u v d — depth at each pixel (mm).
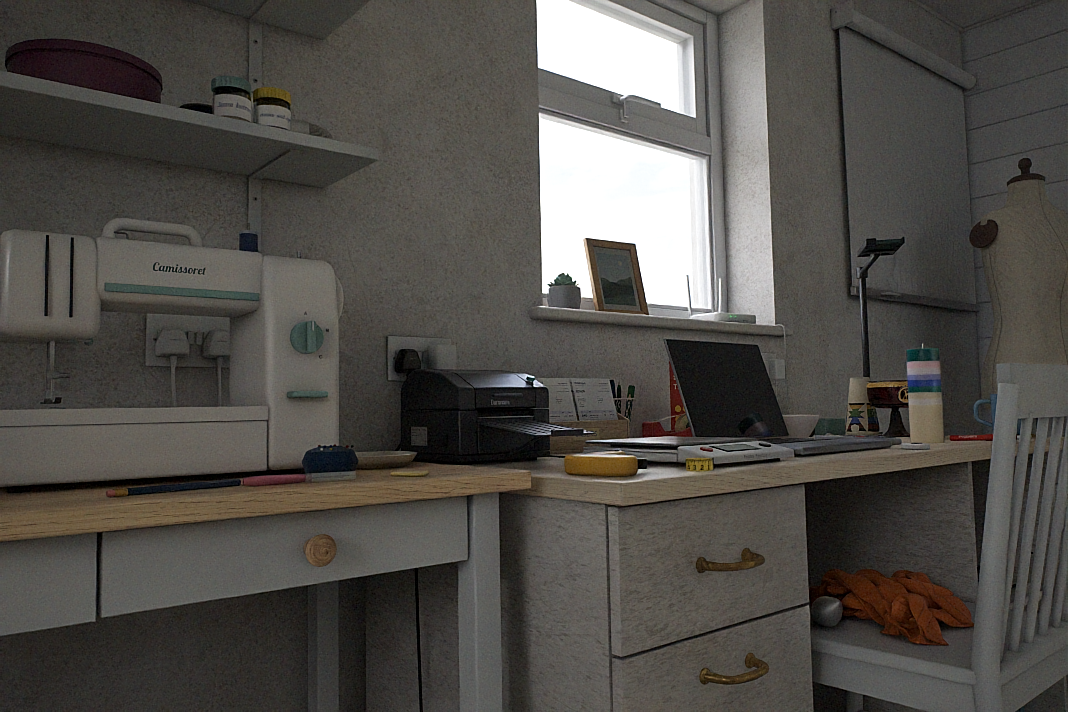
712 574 1076
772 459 1266
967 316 3178
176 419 945
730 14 2517
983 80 3234
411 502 966
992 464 1114
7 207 1181
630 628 975
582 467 1055
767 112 2406
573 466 1068
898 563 1698
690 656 1039
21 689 1155
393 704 1371
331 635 1371
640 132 2295
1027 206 2598
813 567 1851
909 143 2918
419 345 1597
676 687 1019
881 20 2885
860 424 2102
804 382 2441
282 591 1401
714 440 1251
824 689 1822
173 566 795
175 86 1340
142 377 1281
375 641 1425
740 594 1110
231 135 1200
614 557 976
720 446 1213
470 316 1685
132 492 804
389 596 1390
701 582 1061
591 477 1029
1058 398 1188
